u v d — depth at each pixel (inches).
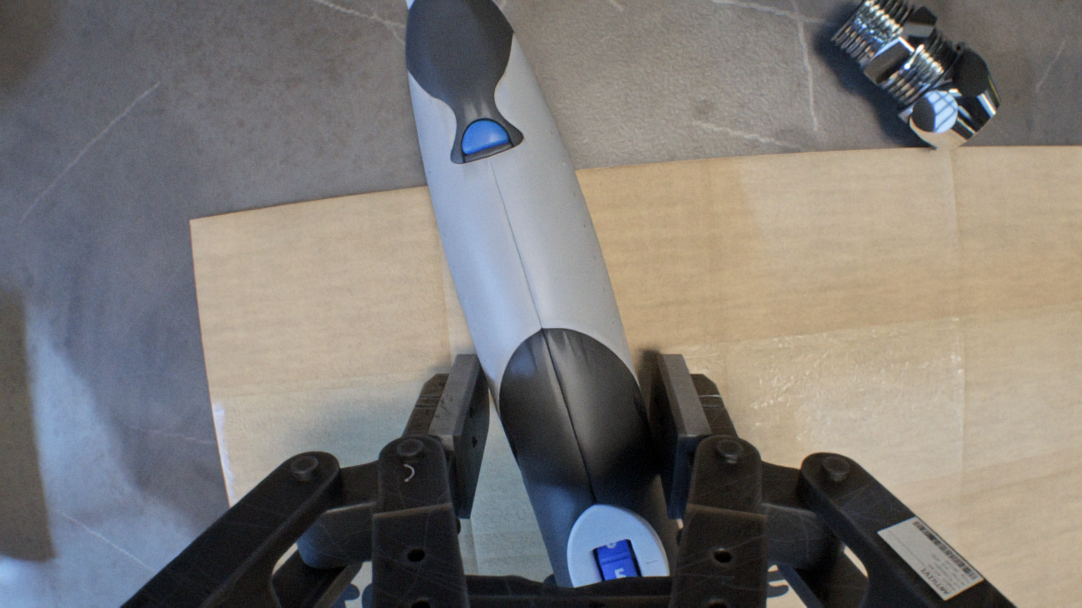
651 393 5.75
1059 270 5.87
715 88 6.01
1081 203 5.81
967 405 6.01
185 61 6.10
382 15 6.03
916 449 6.05
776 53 5.97
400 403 6.14
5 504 6.56
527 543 6.21
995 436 6.03
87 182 6.22
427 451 4.07
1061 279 5.88
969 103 4.94
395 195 5.99
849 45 5.44
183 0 6.05
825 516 3.52
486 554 6.23
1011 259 5.88
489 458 6.16
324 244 6.04
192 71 6.11
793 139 6.03
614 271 6.00
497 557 6.23
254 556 3.10
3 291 6.35
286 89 6.11
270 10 6.05
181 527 6.49
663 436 4.98
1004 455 6.04
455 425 4.44
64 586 6.62
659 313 6.02
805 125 6.02
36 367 6.40
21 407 6.45
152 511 6.48
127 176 6.21
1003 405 6.00
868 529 3.22
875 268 5.93
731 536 3.01
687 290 5.99
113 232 6.26
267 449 6.21
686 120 6.04
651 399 5.75
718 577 2.75
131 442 6.43
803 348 6.01
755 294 5.98
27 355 6.40
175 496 6.46
